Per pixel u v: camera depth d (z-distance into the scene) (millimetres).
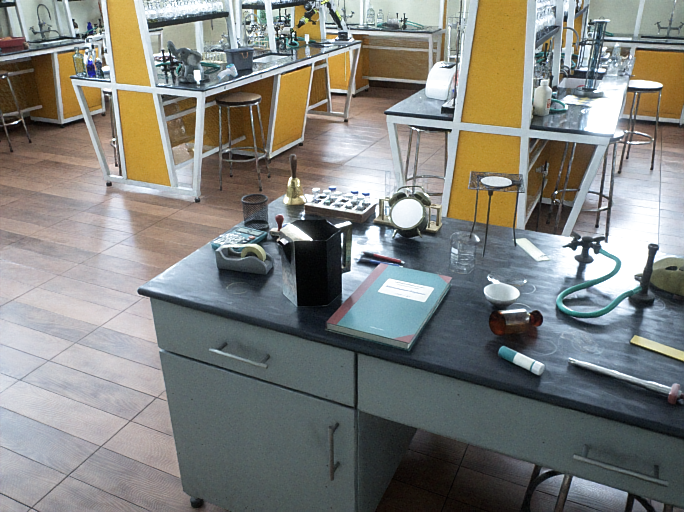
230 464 1765
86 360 2691
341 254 1530
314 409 1523
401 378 1363
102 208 4288
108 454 2186
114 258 3586
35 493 2030
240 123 5127
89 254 3636
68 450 2204
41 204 4365
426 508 1965
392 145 3433
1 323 2965
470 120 3196
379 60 7372
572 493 2014
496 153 3208
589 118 3185
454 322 1450
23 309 3080
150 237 3848
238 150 5239
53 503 1993
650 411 1166
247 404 1624
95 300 3155
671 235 3818
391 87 7952
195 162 4229
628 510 1780
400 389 1378
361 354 1385
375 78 7477
